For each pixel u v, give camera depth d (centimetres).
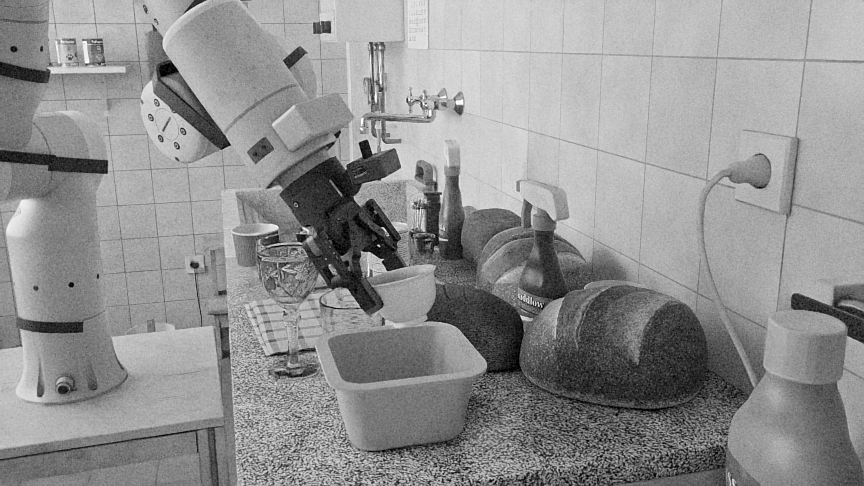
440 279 141.0
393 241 91.0
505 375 100.6
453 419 82.9
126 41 330.7
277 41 99.7
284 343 110.0
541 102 148.5
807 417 53.0
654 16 108.7
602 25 123.2
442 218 152.1
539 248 108.1
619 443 83.6
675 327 89.9
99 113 334.8
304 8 345.6
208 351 138.0
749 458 56.5
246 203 233.0
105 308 123.6
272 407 92.5
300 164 83.3
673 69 105.1
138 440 111.6
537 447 82.9
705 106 98.8
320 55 352.2
